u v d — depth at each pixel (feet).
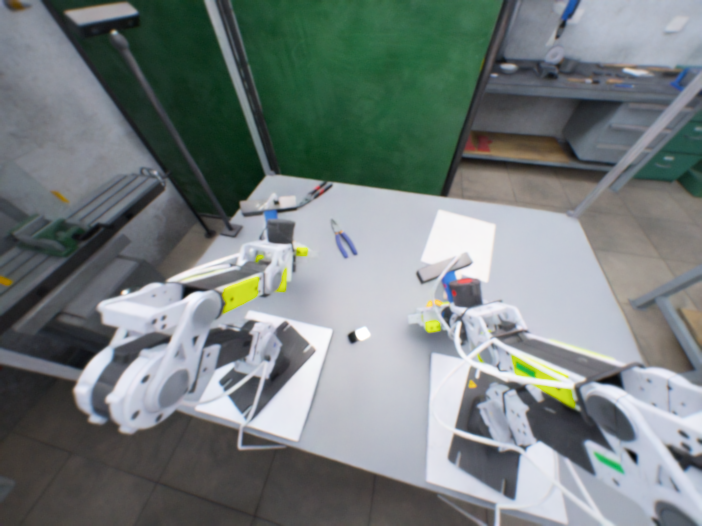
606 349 2.083
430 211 3.197
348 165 4.237
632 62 7.191
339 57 3.061
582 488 1.163
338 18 2.777
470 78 2.941
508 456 1.596
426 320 1.953
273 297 2.438
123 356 0.798
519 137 8.939
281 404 1.825
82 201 3.313
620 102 6.302
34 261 2.675
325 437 1.735
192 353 0.960
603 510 1.490
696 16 6.296
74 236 2.692
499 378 1.885
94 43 3.564
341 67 3.139
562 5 6.030
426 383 1.941
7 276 2.576
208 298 0.983
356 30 2.825
